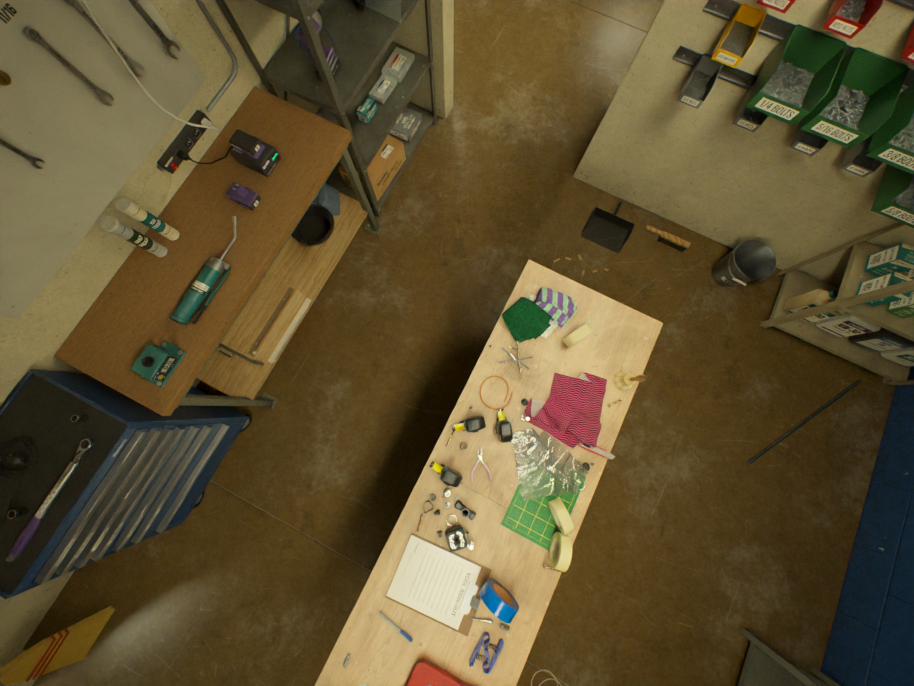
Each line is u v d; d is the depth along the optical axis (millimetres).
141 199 1473
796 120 1418
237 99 1653
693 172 2132
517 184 2595
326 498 2172
